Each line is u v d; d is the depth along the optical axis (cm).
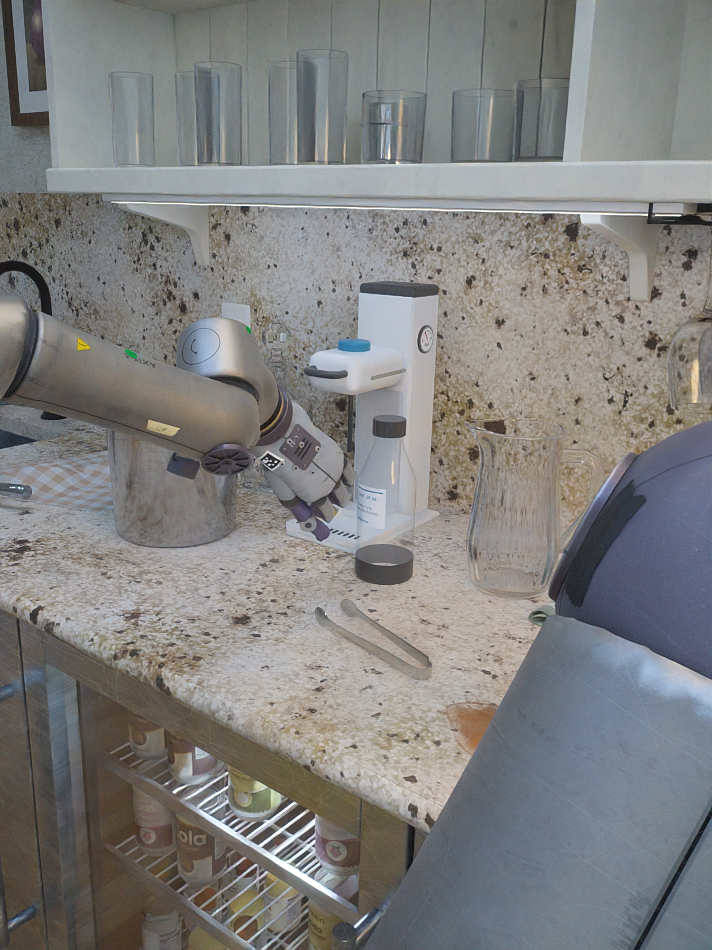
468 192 96.6
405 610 102.3
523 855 16.4
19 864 127.2
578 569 19.2
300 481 90.7
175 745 113.3
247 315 155.7
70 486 141.9
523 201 94.0
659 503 17.9
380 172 103.1
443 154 126.9
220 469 76.1
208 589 106.6
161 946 128.7
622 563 17.9
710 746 15.6
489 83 120.3
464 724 79.7
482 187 95.4
